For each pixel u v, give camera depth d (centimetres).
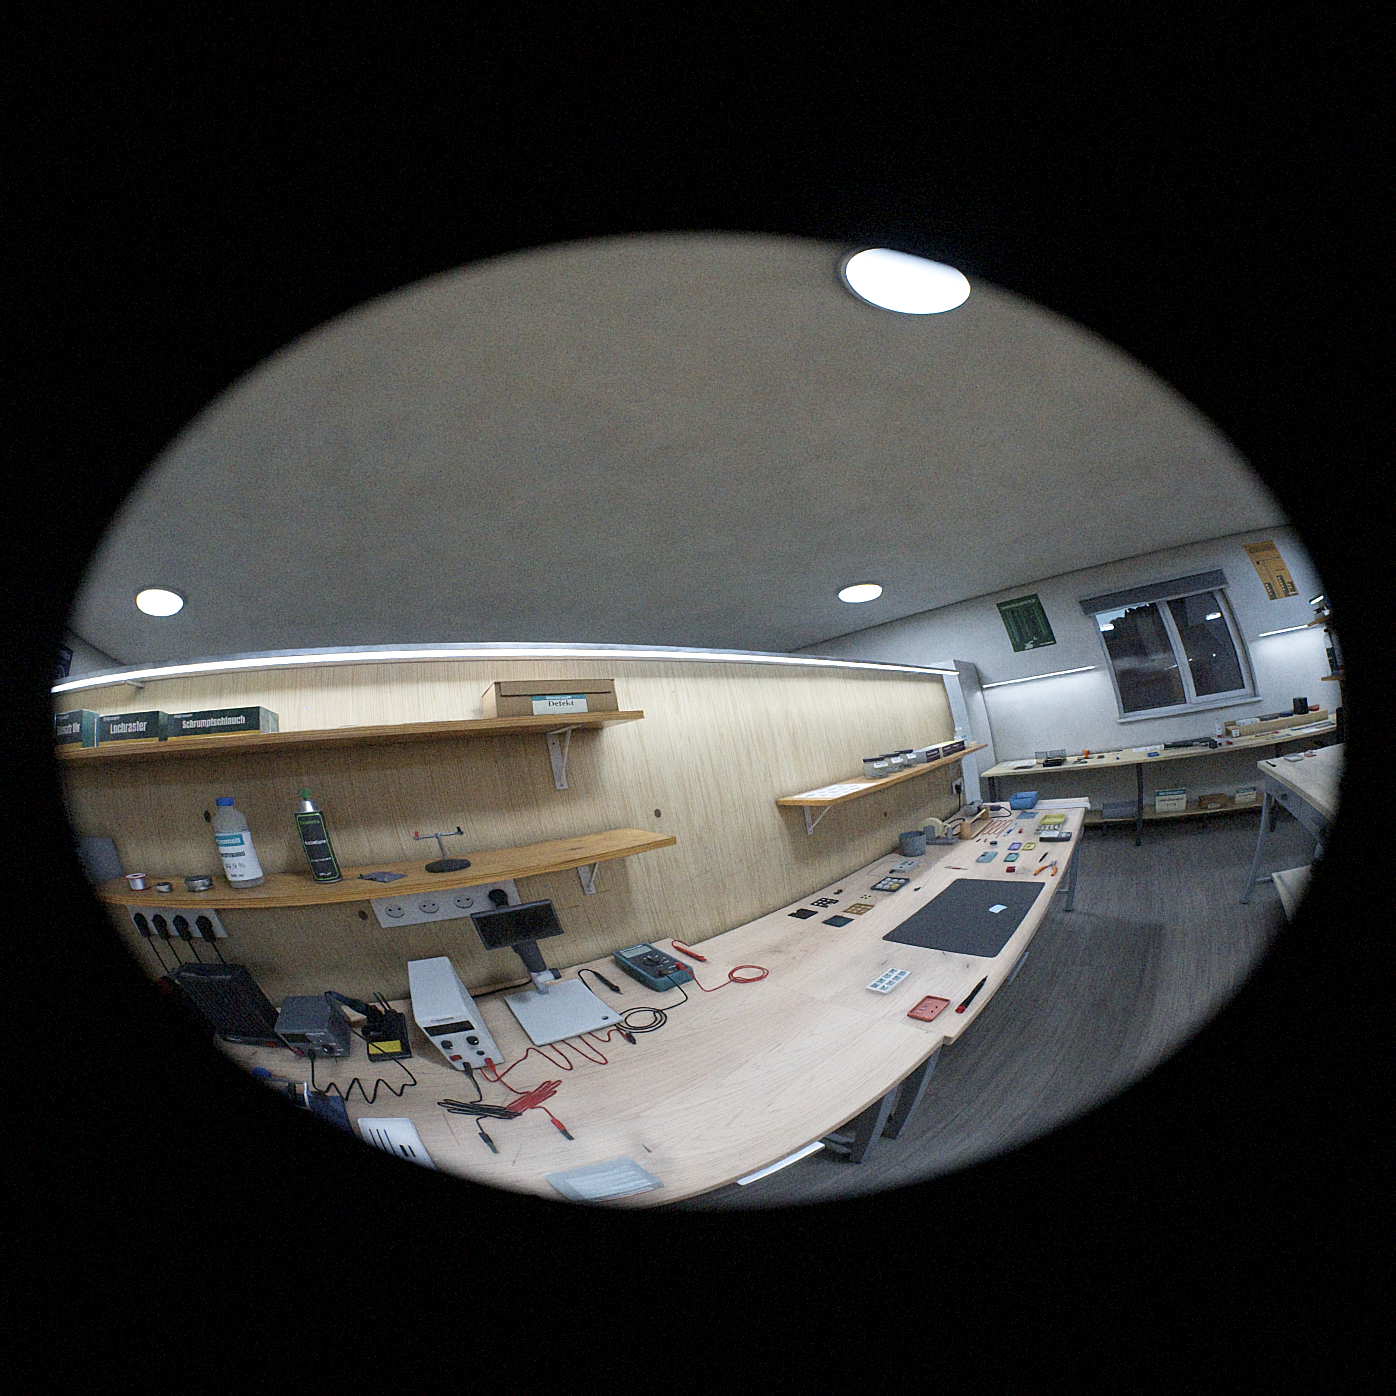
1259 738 106.6
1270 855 67.2
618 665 97.8
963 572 259.3
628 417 93.8
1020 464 112.4
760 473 136.8
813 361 67.7
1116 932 102.4
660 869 92.9
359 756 61.7
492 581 206.1
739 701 117.2
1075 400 56.8
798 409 94.0
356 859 56.6
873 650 421.6
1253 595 107.9
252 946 35.6
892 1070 28.5
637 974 66.5
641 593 265.1
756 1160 14.1
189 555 73.3
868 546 215.5
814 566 245.1
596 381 73.1
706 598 290.6
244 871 35.0
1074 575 242.7
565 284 28.0
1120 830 215.9
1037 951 117.7
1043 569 244.0
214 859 37.6
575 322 45.0
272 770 50.3
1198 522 110.4
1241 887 67.7
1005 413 79.0
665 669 105.2
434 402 64.6
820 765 132.0
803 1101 25.5
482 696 75.0
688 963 73.1
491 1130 16.9
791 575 258.9
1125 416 52.3
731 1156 15.3
